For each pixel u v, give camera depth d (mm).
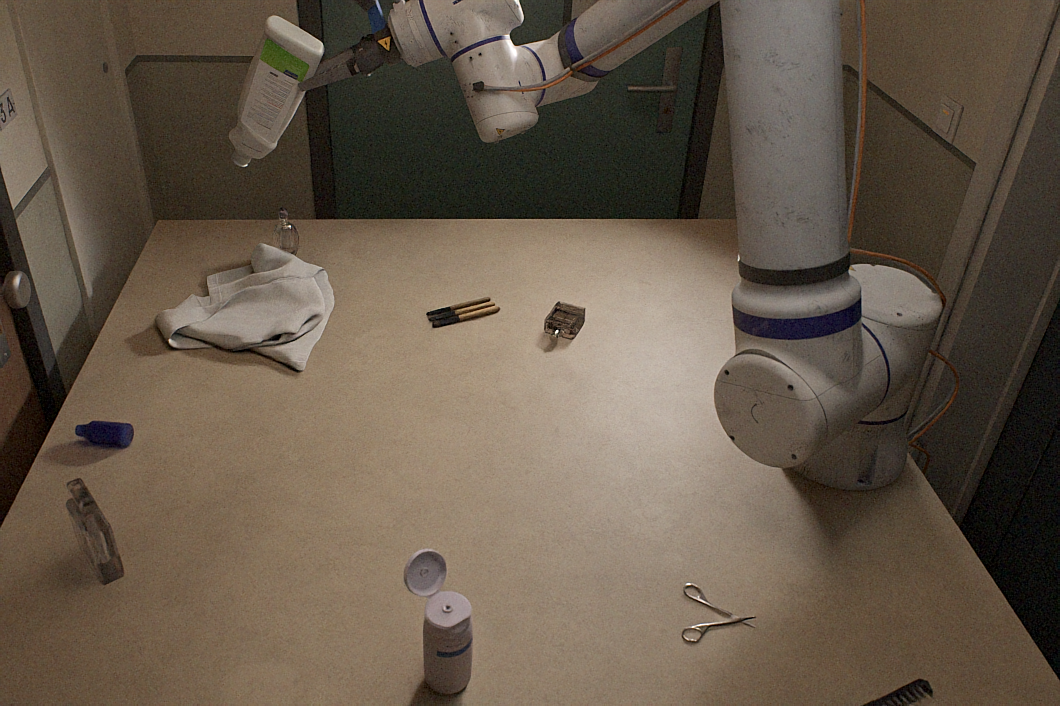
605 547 1211
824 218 1053
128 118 2012
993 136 1726
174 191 2308
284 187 2336
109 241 1907
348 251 1847
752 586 1167
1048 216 1757
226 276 1722
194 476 1284
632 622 1110
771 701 1027
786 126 1012
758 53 995
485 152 2358
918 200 2018
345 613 1100
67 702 981
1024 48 1629
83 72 1771
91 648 1040
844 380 1118
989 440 2068
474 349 1580
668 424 1434
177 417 1389
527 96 1419
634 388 1508
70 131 1698
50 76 1606
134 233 2081
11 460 1435
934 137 1945
